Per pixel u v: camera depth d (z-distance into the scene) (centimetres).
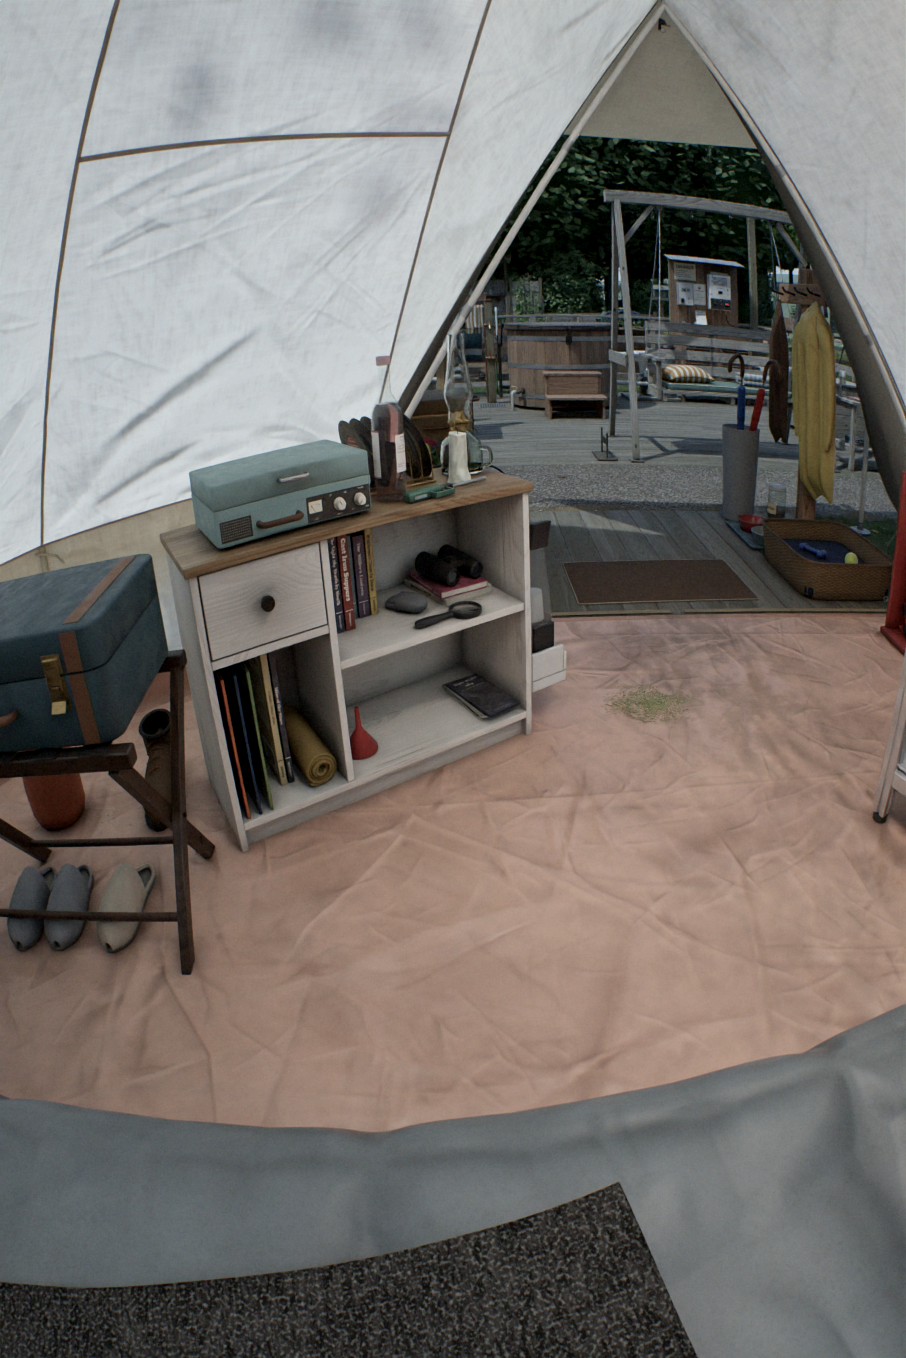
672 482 447.1
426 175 135.3
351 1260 30.9
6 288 102.4
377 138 118.9
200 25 77.7
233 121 100.0
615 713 205.7
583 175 3230.4
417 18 93.2
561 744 194.7
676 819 163.8
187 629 156.0
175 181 106.7
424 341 218.1
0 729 108.8
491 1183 34.3
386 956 135.2
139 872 156.1
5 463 145.9
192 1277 28.7
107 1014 121.1
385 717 198.8
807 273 295.6
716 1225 30.1
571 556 325.4
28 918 135.1
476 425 672.7
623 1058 110.6
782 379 337.0
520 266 4044.5
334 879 155.0
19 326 114.1
